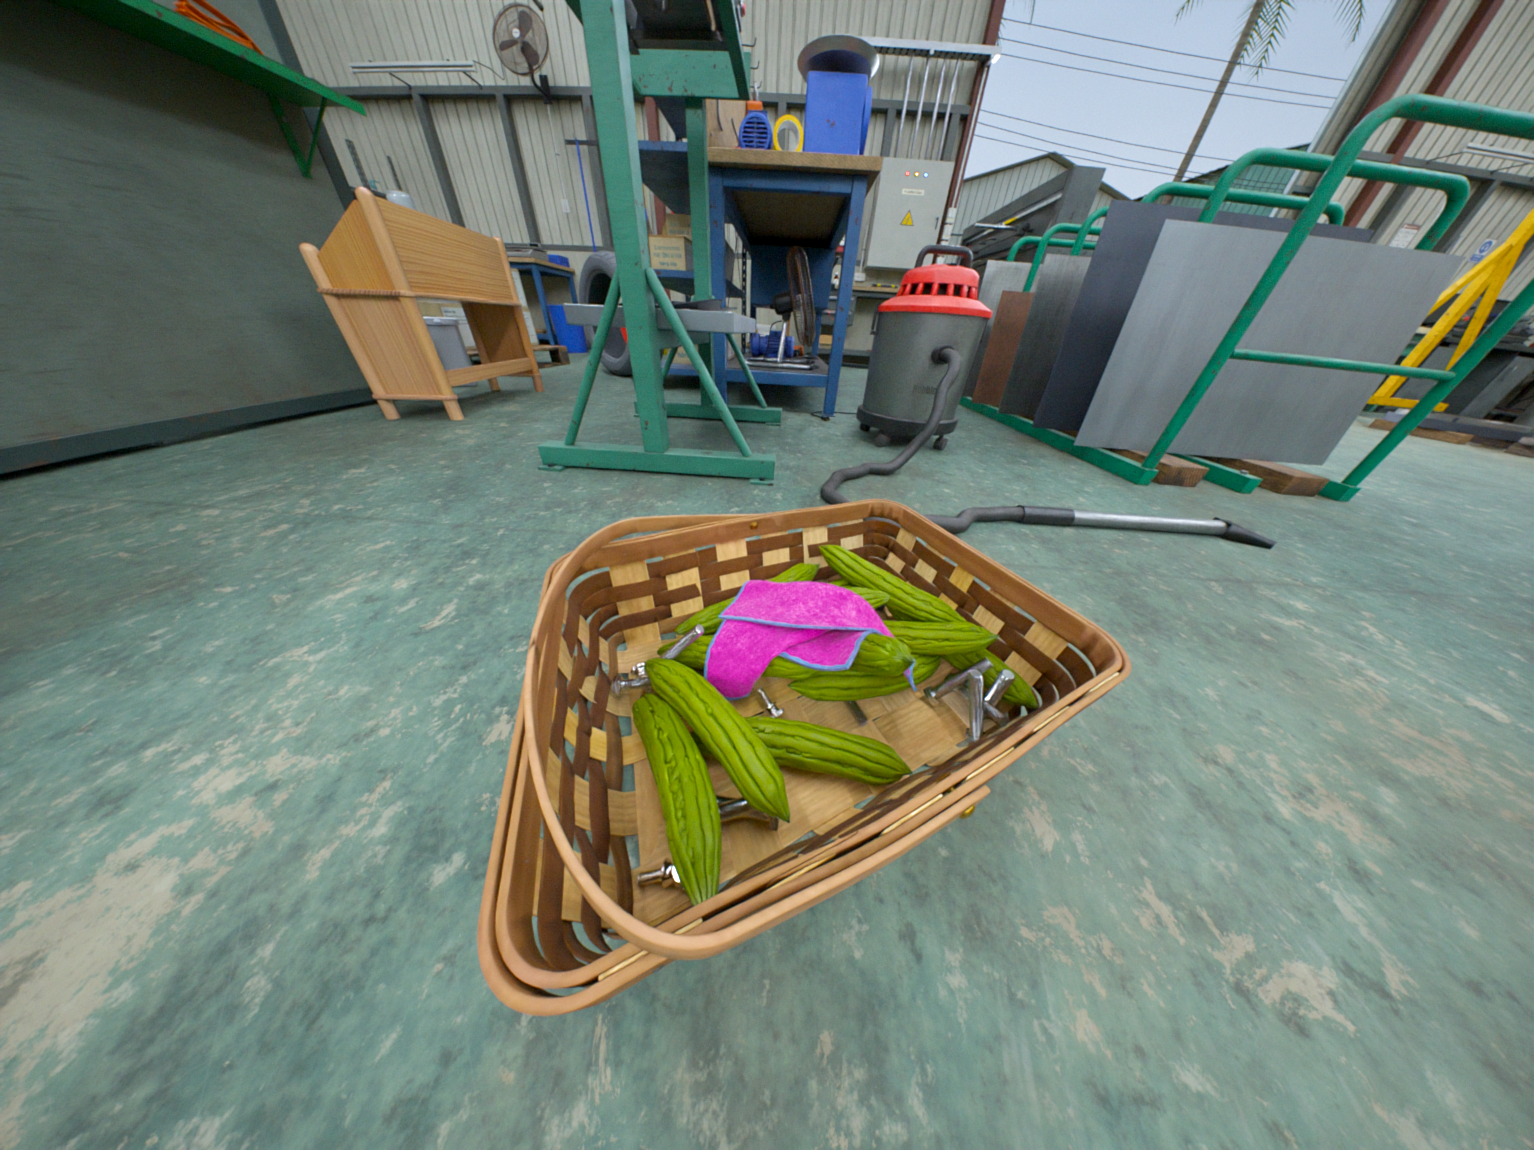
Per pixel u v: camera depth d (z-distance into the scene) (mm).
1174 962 203
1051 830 263
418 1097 153
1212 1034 180
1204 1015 185
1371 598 552
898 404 1062
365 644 374
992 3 2761
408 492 693
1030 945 209
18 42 595
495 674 353
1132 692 375
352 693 325
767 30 2956
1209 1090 164
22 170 620
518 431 1097
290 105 994
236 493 652
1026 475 994
